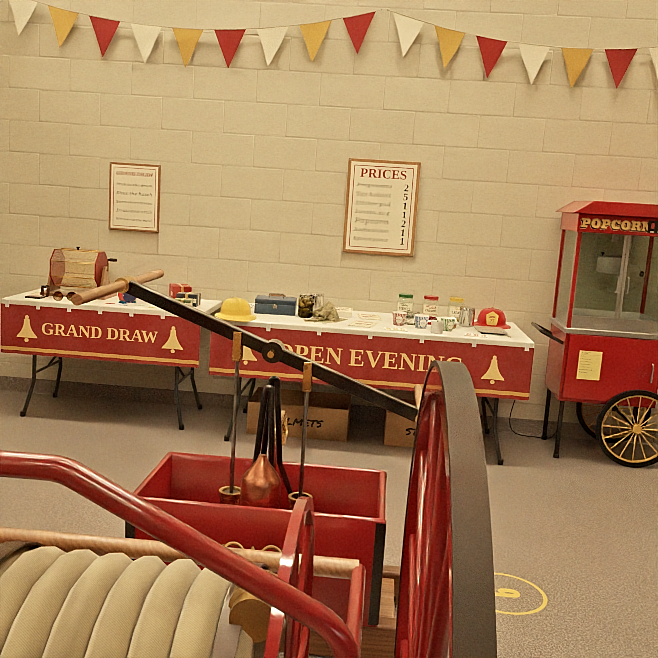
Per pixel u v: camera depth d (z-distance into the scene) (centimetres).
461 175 513.0
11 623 115.0
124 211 532.2
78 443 457.8
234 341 267.1
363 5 501.2
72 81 522.9
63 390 556.8
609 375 474.1
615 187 506.7
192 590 120.4
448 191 515.2
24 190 537.0
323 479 298.1
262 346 267.6
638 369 472.2
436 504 116.3
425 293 526.8
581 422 527.4
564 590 318.6
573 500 418.4
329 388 542.4
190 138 522.8
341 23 503.9
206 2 508.3
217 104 517.9
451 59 502.1
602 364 473.4
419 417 157.7
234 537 255.5
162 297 267.6
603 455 499.6
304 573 141.0
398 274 526.2
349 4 501.7
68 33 518.2
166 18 511.9
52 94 525.3
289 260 530.4
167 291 540.4
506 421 535.7
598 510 406.7
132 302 500.9
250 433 497.0
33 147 531.9
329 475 297.6
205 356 545.5
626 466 479.7
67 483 64.2
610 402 474.3
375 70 506.8
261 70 512.4
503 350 451.5
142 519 64.2
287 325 459.7
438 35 497.0
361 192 518.0
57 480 64.4
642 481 455.6
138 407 539.3
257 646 117.1
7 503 368.1
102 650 109.7
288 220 526.3
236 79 514.5
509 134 506.6
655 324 469.2
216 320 267.5
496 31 497.5
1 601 115.6
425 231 520.4
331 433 492.9
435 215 518.2
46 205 537.5
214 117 519.4
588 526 385.1
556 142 505.2
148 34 510.8
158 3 510.8
